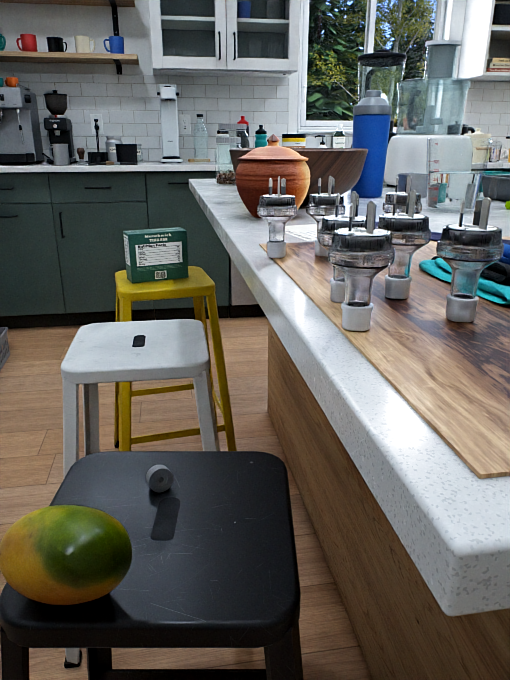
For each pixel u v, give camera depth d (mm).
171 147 3196
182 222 3009
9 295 2996
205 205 1136
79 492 619
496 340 341
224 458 686
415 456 220
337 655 1144
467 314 370
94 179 2859
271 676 470
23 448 1914
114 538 406
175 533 555
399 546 918
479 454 217
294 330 376
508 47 3533
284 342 412
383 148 1179
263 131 3014
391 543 952
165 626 452
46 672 1107
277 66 3058
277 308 432
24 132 3005
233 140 1528
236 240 697
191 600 474
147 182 2906
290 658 472
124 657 1140
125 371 962
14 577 423
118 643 457
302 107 3556
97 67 3205
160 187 2926
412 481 204
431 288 461
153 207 2956
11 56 2922
